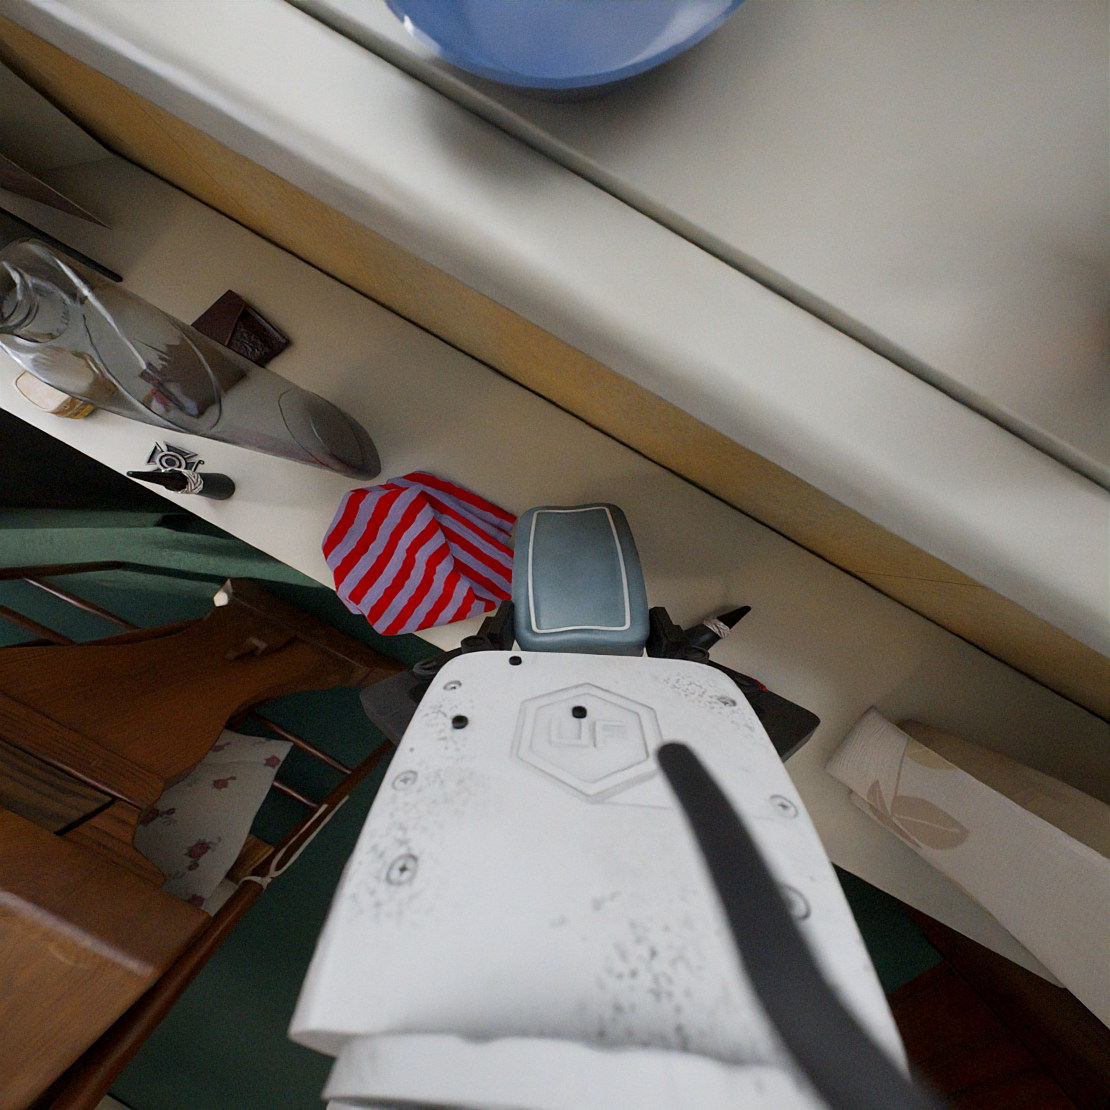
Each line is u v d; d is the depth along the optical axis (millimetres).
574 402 254
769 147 88
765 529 280
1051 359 91
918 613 291
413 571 287
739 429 108
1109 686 225
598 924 58
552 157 94
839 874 1101
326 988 53
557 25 84
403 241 108
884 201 88
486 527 284
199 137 182
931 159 86
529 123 90
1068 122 83
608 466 279
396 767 87
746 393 97
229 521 305
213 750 766
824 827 318
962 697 292
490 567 292
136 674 633
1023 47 82
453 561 284
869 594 283
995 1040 391
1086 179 85
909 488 99
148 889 380
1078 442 94
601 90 80
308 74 91
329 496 296
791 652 294
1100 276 88
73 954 326
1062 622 114
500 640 168
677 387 104
